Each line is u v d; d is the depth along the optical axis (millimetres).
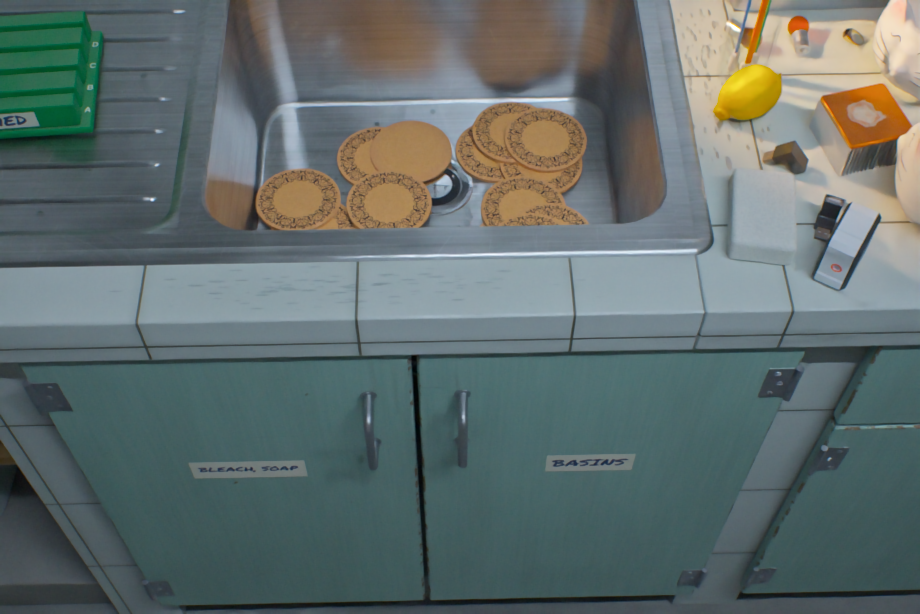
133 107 1208
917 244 1098
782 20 1272
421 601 1773
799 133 1178
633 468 1332
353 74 1432
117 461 1292
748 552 1603
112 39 1262
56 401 1178
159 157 1169
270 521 1433
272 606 1769
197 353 1095
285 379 1153
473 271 1083
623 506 1417
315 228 1343
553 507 1416
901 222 1113
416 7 1354
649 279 1077
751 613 1760
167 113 1203
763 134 1178
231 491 1361
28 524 1755
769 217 1082
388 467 1318
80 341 1074
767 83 1146
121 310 1059
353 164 1403
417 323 1061
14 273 1083
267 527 1447
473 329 1071
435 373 1150
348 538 1481
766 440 1329
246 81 1363
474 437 1262
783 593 1778
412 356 1826
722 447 1294
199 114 1193
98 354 1093
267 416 1214
